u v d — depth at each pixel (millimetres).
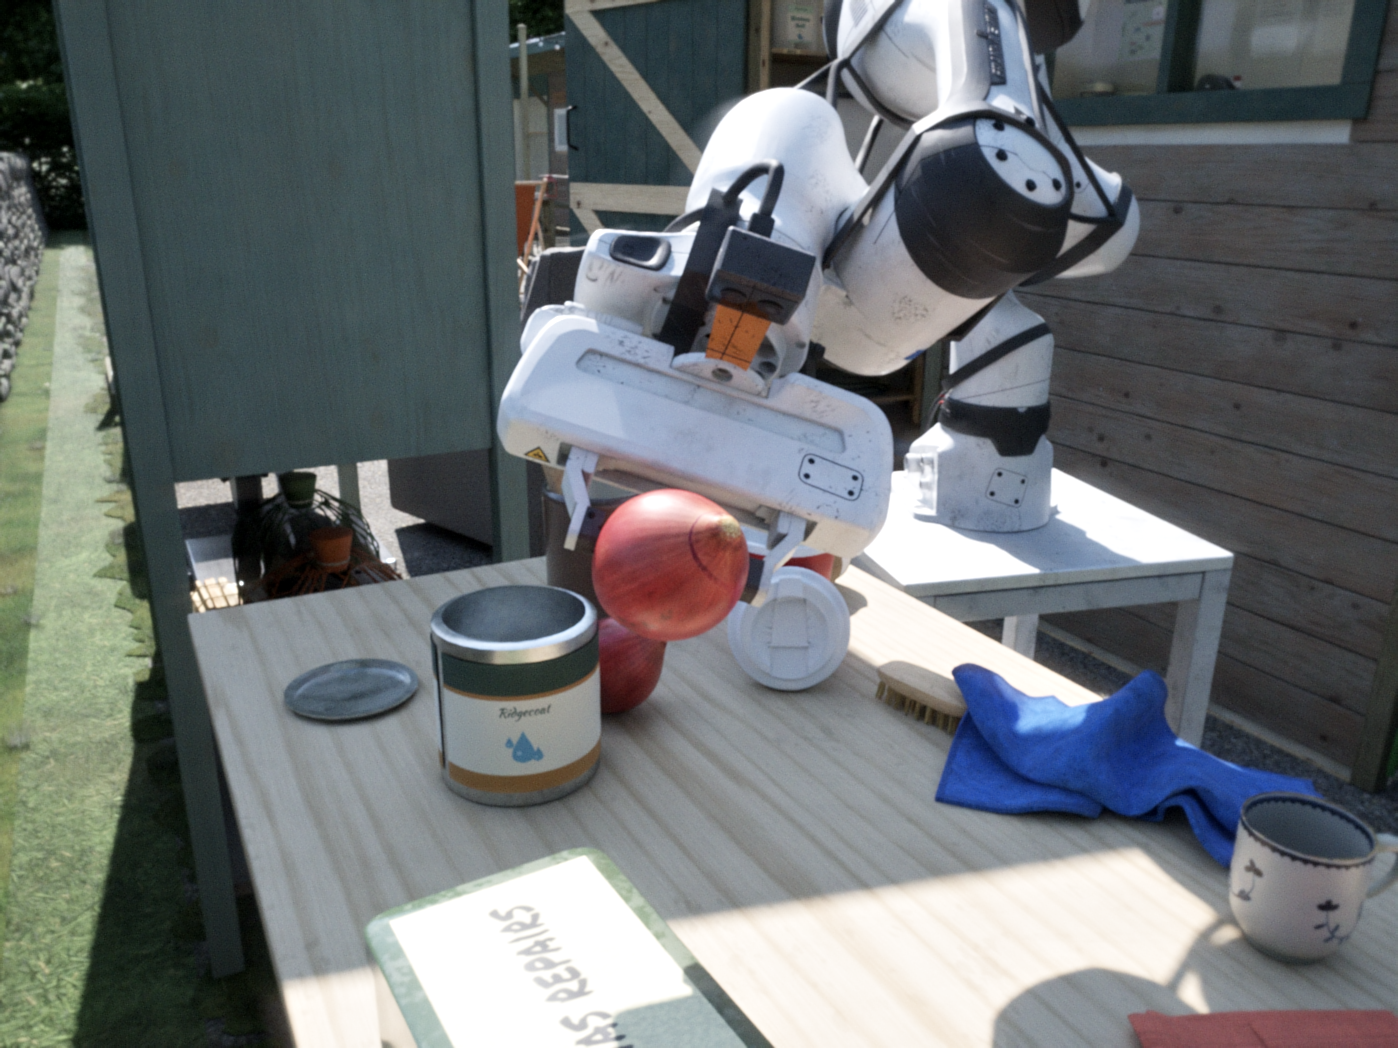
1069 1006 547
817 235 618
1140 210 2441
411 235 1480
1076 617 2780
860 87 749
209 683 870
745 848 670
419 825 689
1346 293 2067
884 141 4281
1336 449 2127
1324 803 594
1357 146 2012
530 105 19181
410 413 1549
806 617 857
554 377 545
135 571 3231
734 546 484
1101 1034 530
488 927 506
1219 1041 520
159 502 1413
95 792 2122
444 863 652
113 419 5065
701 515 486
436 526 3662
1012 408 1211
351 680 873
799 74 4804
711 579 483
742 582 500
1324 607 2194
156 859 1923
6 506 3805
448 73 1443
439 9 1416
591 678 717
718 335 546
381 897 622
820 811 709
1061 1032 531
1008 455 1227
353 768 752
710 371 559
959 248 570
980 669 791
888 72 740
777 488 544
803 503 544
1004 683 807
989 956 581
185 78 1305
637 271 570
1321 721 2233
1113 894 631
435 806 709
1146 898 628
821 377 4987
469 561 3349
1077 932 600
